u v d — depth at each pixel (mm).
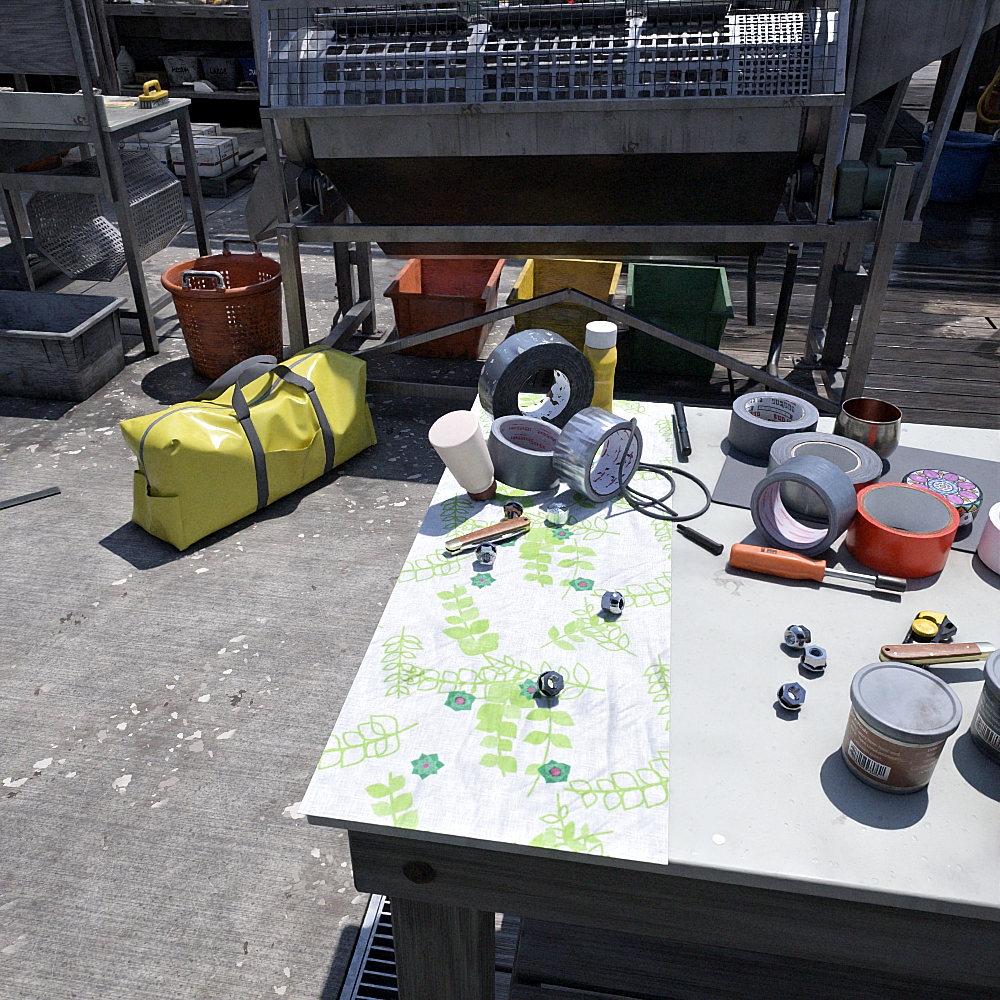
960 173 5711
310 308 4148
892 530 987
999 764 780
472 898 773
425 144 2764
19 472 2888
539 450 1203
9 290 3522
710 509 1123
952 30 2494
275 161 2833
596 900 748
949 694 747
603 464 1170
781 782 764
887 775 745
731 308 3413
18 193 4070
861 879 686
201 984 1496
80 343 3240
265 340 3593
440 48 3050
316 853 1709
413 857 757
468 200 3069
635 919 753
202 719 1995
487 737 803
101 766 1882
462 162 2803
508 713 827
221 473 2517
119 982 1498
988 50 9271
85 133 3261
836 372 3183
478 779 763
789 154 2631
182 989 1489
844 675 874
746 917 730
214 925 1585
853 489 1010
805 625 937
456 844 729
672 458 1231
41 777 1857
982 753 793
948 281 4532
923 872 692
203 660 2156
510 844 718
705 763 781
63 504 2731
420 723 816
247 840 1732
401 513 2702
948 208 5727
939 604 968
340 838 1737
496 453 1129
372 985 1500
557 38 2762
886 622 942
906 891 679
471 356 3654
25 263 3580
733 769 776
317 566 2475
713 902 726
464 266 3976
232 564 2480
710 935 749
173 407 2525
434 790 753
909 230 2641
